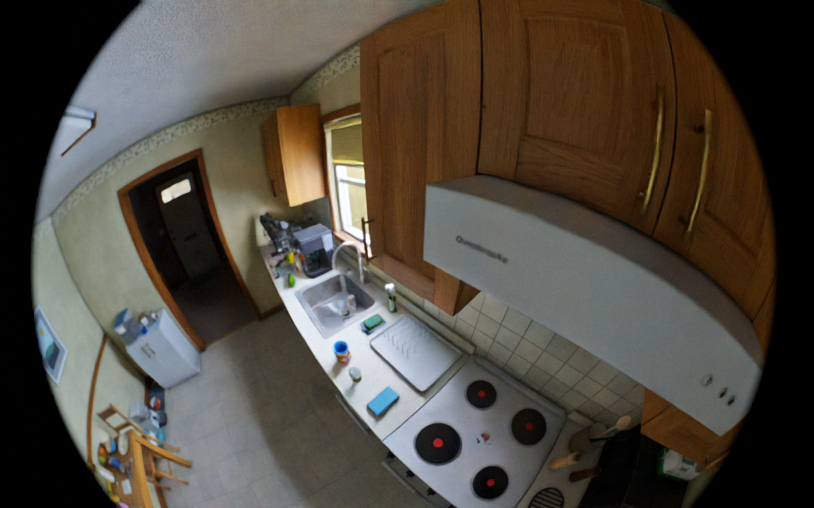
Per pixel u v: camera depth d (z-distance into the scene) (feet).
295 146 3.953
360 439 4.308
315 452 3.848
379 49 1.091
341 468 3.584
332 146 4.227
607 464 1.078
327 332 3.726
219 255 11.060
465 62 0.794
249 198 5.618
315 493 2.891
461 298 1.726
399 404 2.659
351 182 4.460
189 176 7.665
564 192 0.791
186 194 7.945
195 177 7.979
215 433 3.427
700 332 0.169
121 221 2.273
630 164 0.483
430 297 1.905
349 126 3.525
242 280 6.420
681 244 0.374
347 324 3.901
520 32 0.499
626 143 0.459
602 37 0.245
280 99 4.733
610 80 0.363
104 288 1.962
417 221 1.647
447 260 0.928
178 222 8.119
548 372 2.287
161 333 3.557
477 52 0.715
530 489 1.387
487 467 1.774
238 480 2.525
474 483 1.617
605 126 0.504
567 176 0.747
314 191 4.811
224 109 3.655
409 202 1.625
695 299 0.200
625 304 0.407
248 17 0.770
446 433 2.243
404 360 3.274
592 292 0.492
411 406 2.632
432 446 2.102
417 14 0.741
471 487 1.583
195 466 2.206
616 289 0.424
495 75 0.737
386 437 2.291
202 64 1.182
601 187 0.638
